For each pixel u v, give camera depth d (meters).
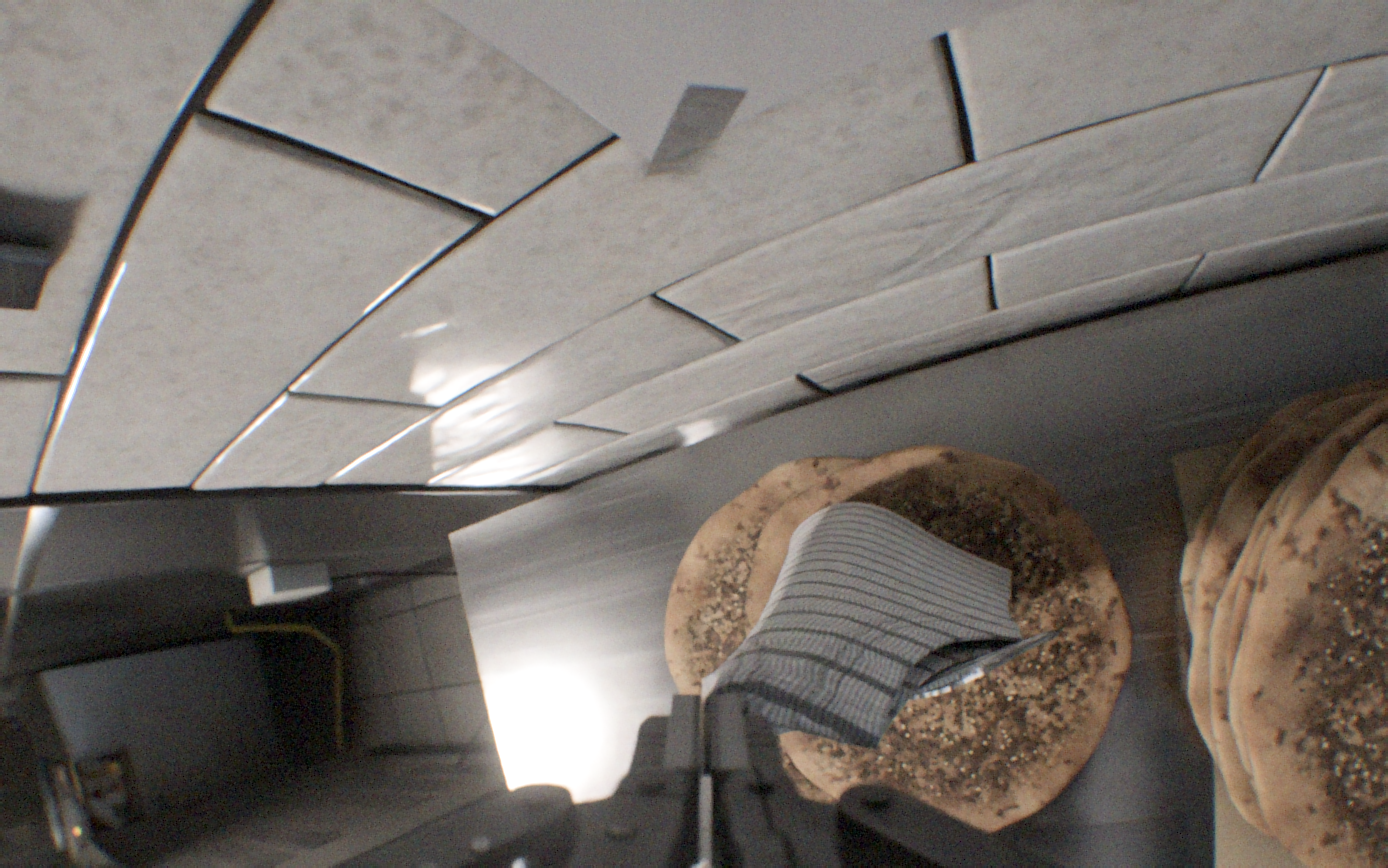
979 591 0.313
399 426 0.363
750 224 0.226
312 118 0.119
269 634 2.881
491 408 0.377
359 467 0.420
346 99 0.117
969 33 0.127
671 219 0.213
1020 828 0.448
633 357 0.350
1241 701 0.250
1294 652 0.228
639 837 0.081
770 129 0.168
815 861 0.074
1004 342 0.448
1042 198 0.225
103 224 0.121
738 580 0.542
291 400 0.277
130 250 0.136
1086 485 0.399
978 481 0.415
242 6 0.081
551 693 0.681
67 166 0.098
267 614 2.241
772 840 0.079
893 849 0.085
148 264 0.145
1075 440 0.398
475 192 0.170
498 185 0.170
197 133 0.108
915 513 0.439
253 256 0.164
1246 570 0.284
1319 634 0.220
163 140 0.106
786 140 0.175
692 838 0.114
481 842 0.086
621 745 0.641
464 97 0.129
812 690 0.156
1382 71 0.112
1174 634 0.376
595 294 0.261
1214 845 0.366
